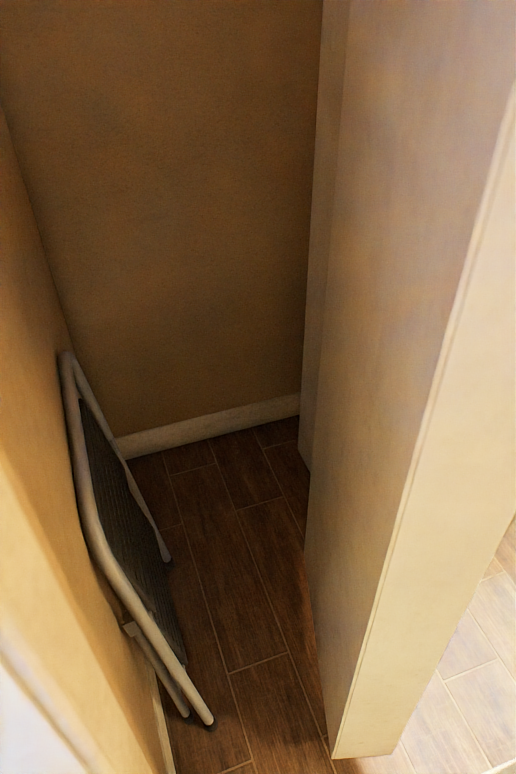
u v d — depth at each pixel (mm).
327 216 1116
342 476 839
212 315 1536
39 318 800
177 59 1109
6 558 266
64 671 339
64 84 1072
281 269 1515
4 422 397
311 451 1574
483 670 1295
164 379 1625
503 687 1268
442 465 501
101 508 813
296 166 1339
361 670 811
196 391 1697
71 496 669
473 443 484
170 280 1422
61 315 1291
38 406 580
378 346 592
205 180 1286
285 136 1282
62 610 352
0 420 386
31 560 303
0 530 263
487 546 600
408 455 504
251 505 1637
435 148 404
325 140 1047
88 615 571
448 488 525
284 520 1597
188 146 1224
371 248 602
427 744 1187
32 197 1184
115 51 1065
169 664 931
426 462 497
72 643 365
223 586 1452
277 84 1203
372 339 616
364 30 588
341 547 877
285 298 1583
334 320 845
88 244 1290
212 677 1289
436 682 1277
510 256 360
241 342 1633
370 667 805
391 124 508
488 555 613
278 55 1167
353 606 800
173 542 1548
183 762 1167
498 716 1225
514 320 396
